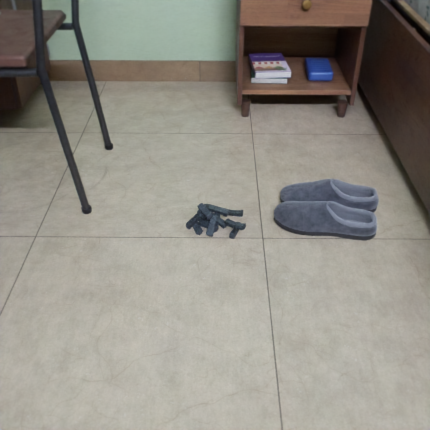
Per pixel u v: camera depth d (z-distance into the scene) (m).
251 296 1.239
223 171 1.691
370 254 1.363
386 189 1.610
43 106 2.081
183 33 2.178
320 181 1.514
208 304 1.218
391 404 1.008
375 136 1.887
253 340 1.133
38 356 1.096
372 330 1.157
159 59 2.242
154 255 1.357
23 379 1.050
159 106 2.084
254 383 1.045
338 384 1.044
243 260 1.343
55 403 1.007
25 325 1.164
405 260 1.345
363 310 1.205
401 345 1.123
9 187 1.611
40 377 1.054
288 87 1.944
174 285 1.268
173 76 2.277
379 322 1.176
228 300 1.229
